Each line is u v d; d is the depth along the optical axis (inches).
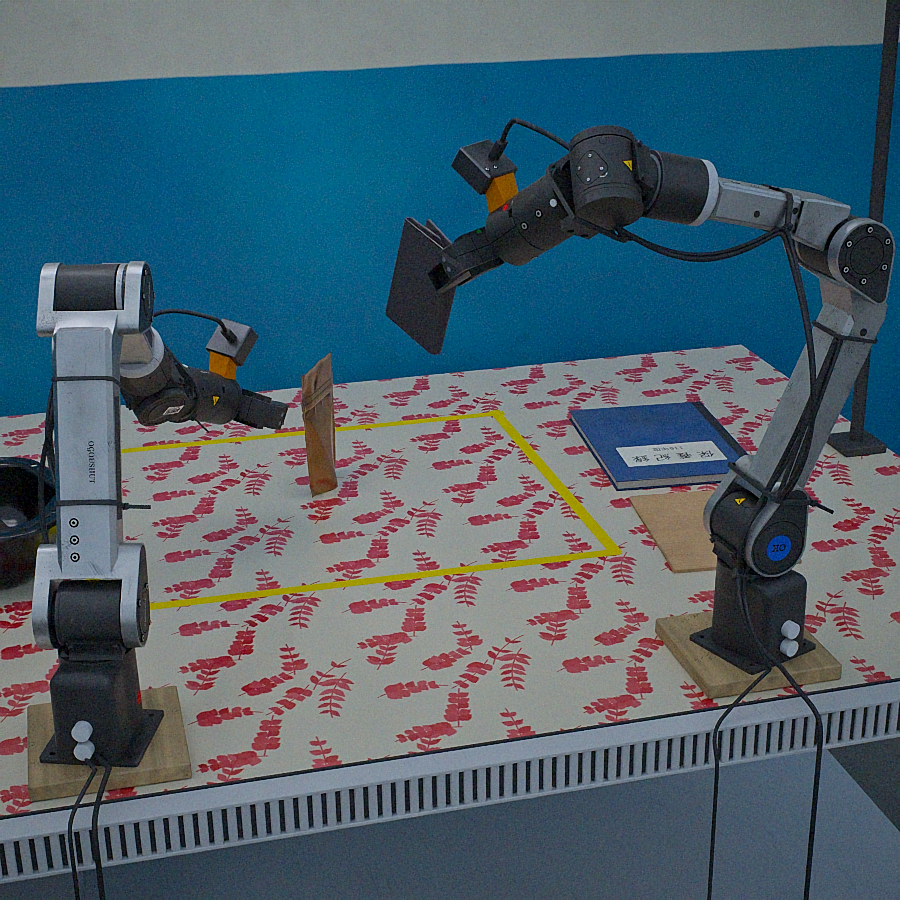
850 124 98.10
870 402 105.91
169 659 61.51
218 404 66.95
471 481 77.88
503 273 96.19
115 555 52.84
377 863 81.54
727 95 95.45
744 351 96.50
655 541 70.80
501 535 71.87
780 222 53.69
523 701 58.15
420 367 97.14
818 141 98.00
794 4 94.35
